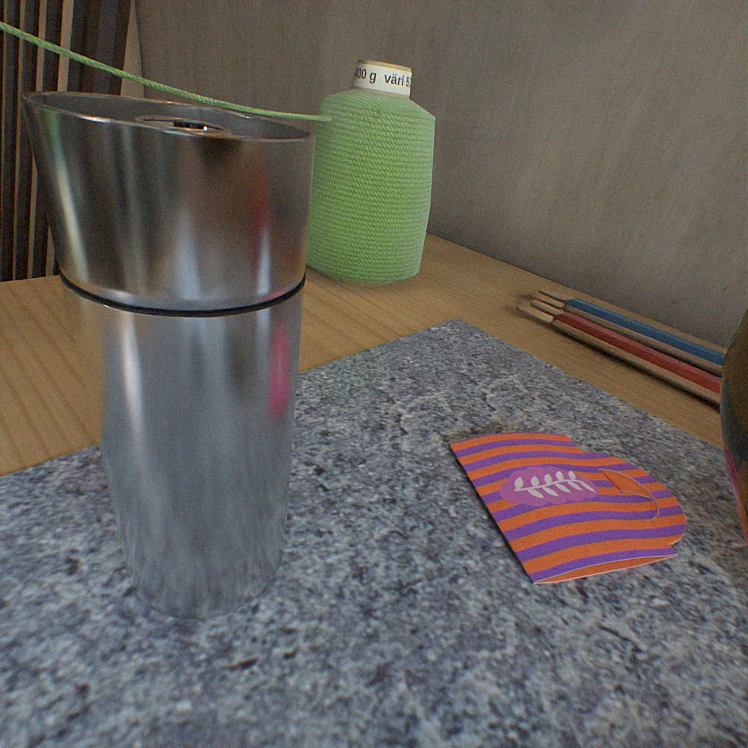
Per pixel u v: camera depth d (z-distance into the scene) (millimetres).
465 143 466
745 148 319
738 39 306
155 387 81
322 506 163
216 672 113
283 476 115
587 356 305
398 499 171
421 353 272
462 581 146
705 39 318
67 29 811
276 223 75
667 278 374
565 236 422
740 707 125
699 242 352
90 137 60
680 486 202
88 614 120
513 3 398
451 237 510
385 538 155
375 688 116
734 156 324
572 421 234
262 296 80
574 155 397
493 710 116
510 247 464
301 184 78
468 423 219
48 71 472
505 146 438
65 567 130
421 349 276
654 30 336
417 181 312
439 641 128
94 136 60
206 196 66
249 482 102
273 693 111
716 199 338
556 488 178
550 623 138
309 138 76
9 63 564
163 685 109
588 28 364
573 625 138
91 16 365
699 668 133
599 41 361
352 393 226
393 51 496
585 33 367
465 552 155
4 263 653
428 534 159
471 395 241
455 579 146
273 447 103
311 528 154
